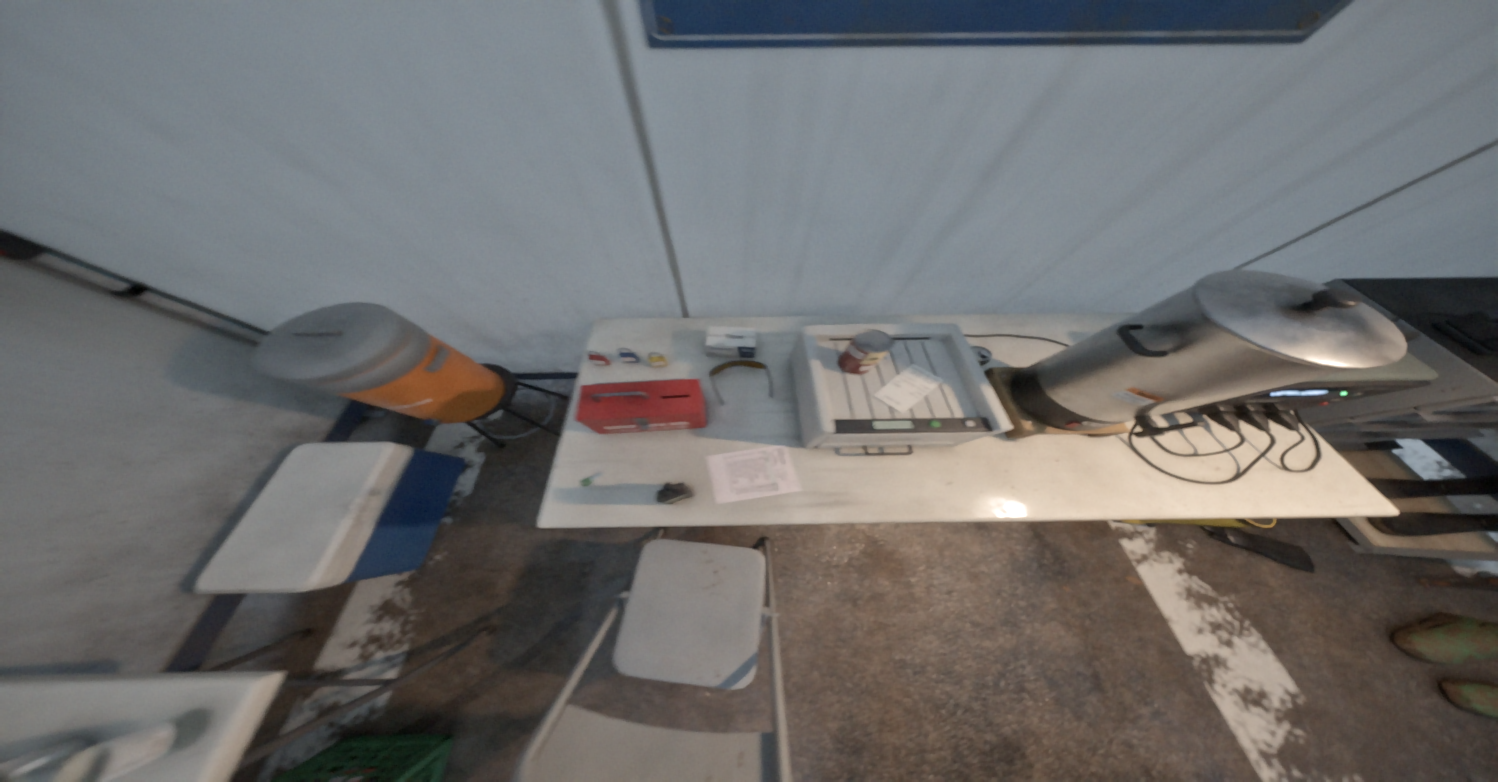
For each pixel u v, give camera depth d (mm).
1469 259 892
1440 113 556
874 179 651
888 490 723
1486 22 451
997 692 1069
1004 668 1101
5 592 754
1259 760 985
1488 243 838
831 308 1062
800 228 764
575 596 1214
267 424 1187
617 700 1062
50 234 750
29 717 533
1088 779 967
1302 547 1294
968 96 522
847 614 1182
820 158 614
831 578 1242
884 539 1313
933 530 1331
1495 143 601
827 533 1326
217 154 590
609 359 918
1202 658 1113
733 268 885
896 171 636
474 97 515
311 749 1004
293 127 551
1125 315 1002
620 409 688
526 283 930
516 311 1057
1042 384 700
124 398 908
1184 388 518
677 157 608
